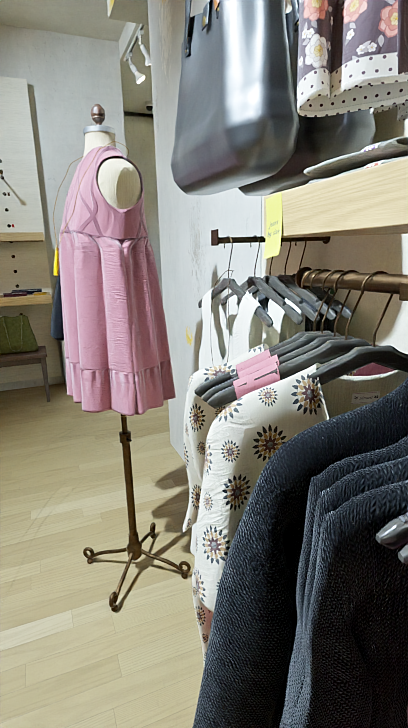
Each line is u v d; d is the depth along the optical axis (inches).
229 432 22.47
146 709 47.63
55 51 146.91
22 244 154.08
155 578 66.96
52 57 146.99
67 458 108.10
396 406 17.62
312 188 23.69
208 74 36.11
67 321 55.41
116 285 50.17
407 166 17.73
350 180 20.89
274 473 17.53
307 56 23.59
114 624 58.78
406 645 14.90
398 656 15.02
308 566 15.87
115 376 53.26
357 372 28.65
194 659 53.35
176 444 109.64
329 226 22.78
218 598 18.54
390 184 18.67
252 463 22.99
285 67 29.86
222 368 27.57
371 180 19.65
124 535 77.53
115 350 52.19
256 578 17.80
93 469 102.08
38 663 53.43
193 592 31.65
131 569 69.04
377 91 24.89
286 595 18.29
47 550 74.14
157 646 55.28
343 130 32.47
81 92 152.66
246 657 18.54
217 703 19.20
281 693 21.61
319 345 25.91
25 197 150.98
